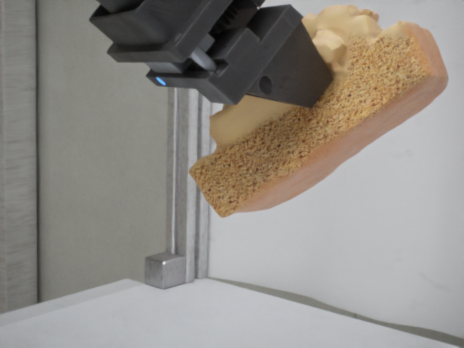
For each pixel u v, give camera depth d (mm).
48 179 2631
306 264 974
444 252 880
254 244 1004
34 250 2668
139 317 906
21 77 2562
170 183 1004
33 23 2567
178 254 1018
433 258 887
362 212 916
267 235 994
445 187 872
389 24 875
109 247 2510
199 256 1017
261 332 878
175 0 418
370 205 909
